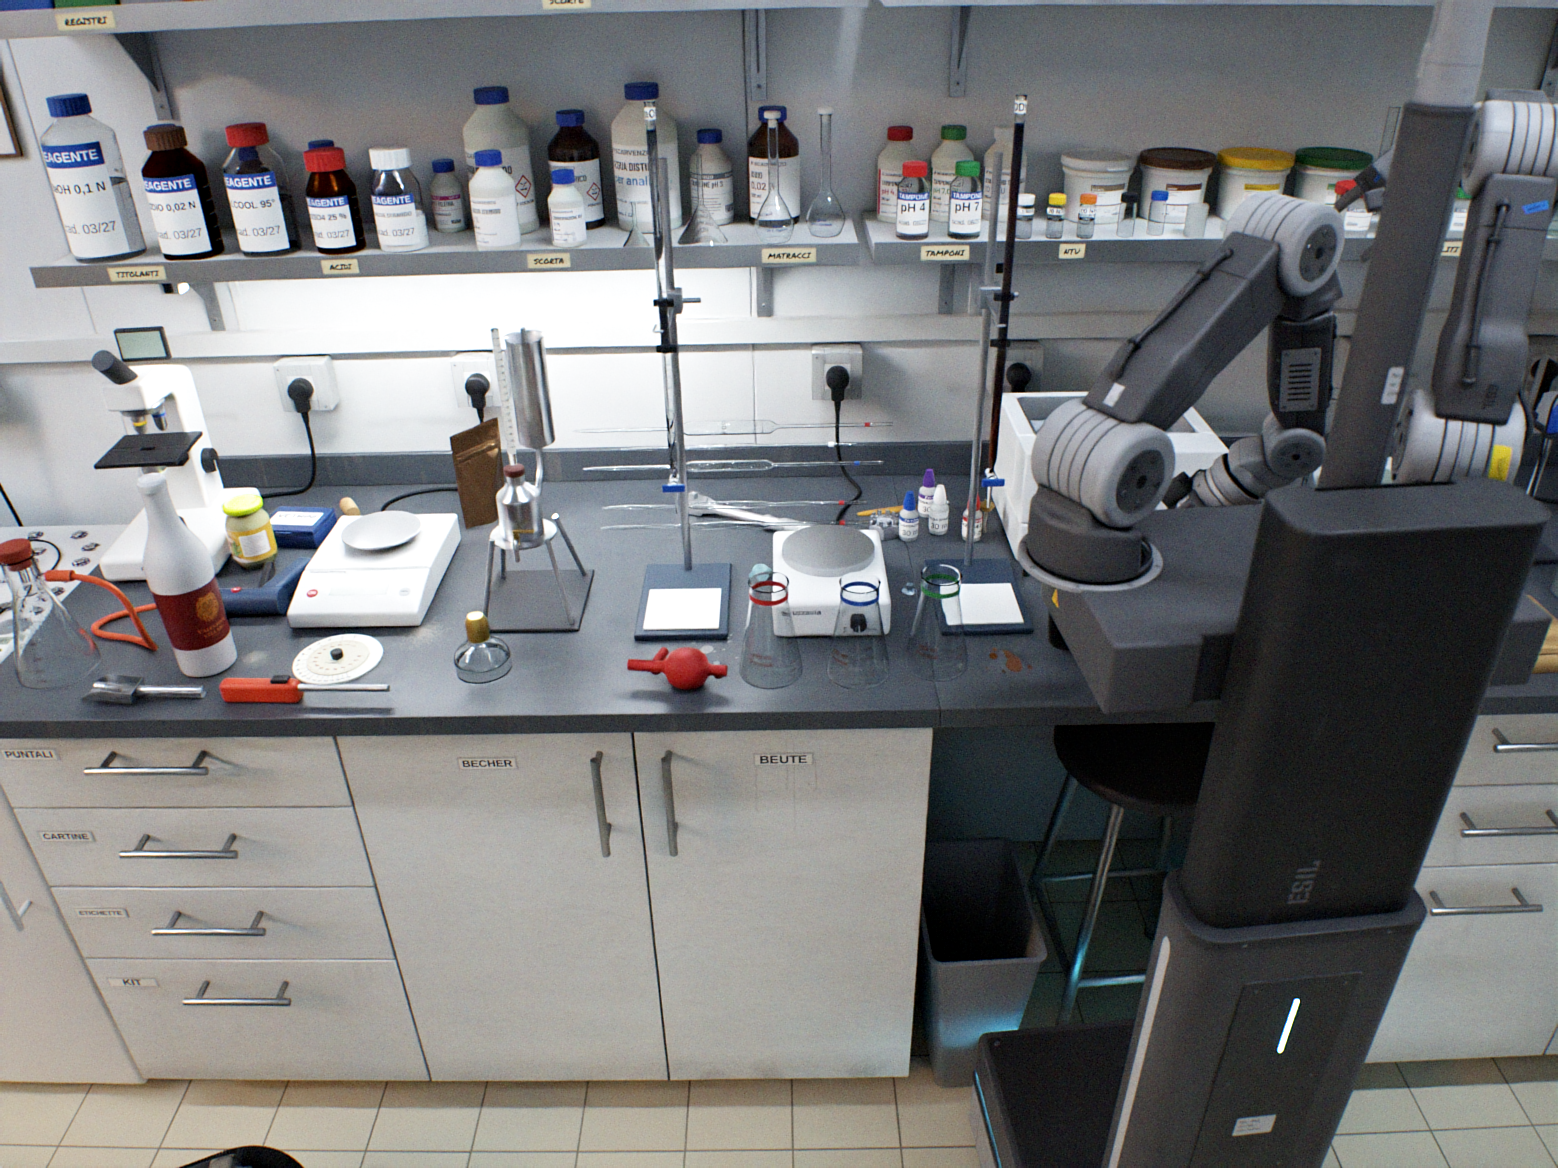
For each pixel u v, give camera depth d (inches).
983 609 63.89
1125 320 74.20
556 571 62.85
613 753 60.41
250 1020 71.47
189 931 65.04
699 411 78.33
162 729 57.59
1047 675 59.23
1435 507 36.56
